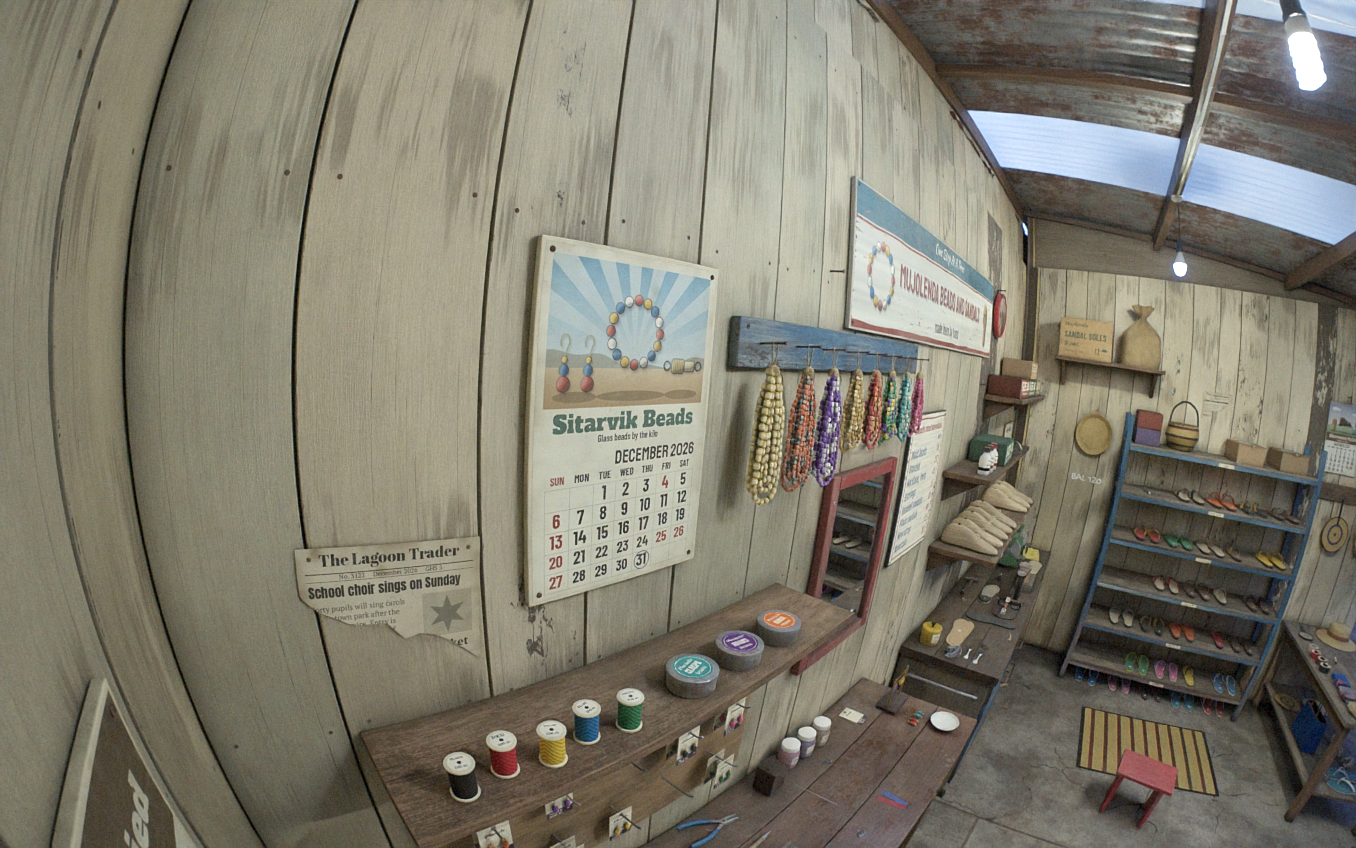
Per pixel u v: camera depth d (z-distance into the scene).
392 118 0.429
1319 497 1.375
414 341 0.495
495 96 0.502
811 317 0.998
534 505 0.609
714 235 0.777
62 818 0.059
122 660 0.188
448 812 0.389
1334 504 1.291
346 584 0.461
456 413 0.540
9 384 0.102
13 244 0.095
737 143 0.784
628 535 0.723
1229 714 1.521
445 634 0.550
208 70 0.279
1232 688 1.564
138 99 0.209
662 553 0.776
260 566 0.394
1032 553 2.772
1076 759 1.685
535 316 0.578
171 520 0.323
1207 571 1.965
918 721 1.326
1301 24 0.224
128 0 0.131
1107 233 2.489
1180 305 2.143
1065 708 2.115
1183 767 1.322
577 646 0.701
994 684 1.571
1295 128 0.656
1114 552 2.486
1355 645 0.940
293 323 0.412
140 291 0.284
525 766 0.485
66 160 0.131
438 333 0.513
